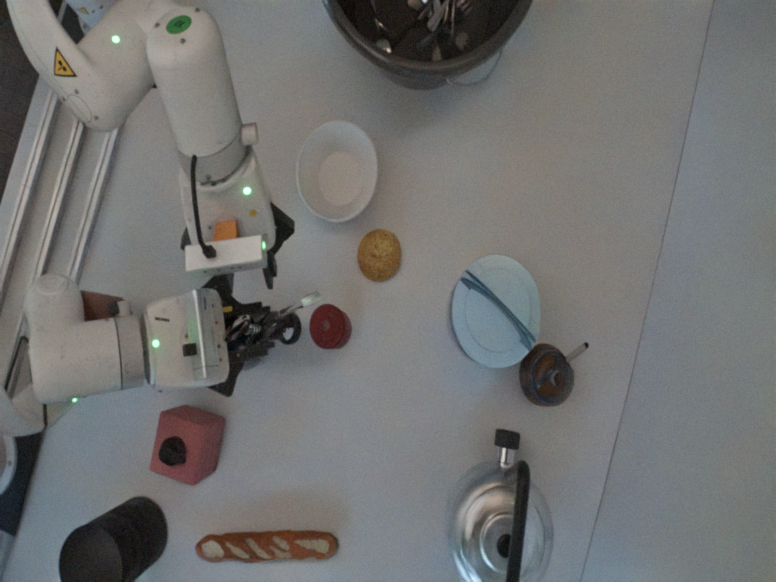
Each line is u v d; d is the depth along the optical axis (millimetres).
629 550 953
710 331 880
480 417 1133
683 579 775
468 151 1163
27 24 583
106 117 625
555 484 1125
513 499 996
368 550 1118
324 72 1172
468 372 1138
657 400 999
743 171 898
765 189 822
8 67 2076
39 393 752
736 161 929
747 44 985
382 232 1125
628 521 985
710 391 836
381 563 1116
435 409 1133
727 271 874
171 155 1163
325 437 1130
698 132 1106
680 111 1168
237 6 1181
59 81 608
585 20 1179
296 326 972
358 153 1141
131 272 1149
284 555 1094
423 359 1139
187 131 656
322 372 1138
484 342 978
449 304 1072
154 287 1147
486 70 1173
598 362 1139
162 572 1115
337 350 1140
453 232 1153
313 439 1130
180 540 1118
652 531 895
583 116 1167
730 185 930
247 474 1126
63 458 1127
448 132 1165
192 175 669
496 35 927
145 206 1157
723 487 743
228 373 890
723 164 972
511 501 995
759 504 663
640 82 1172
